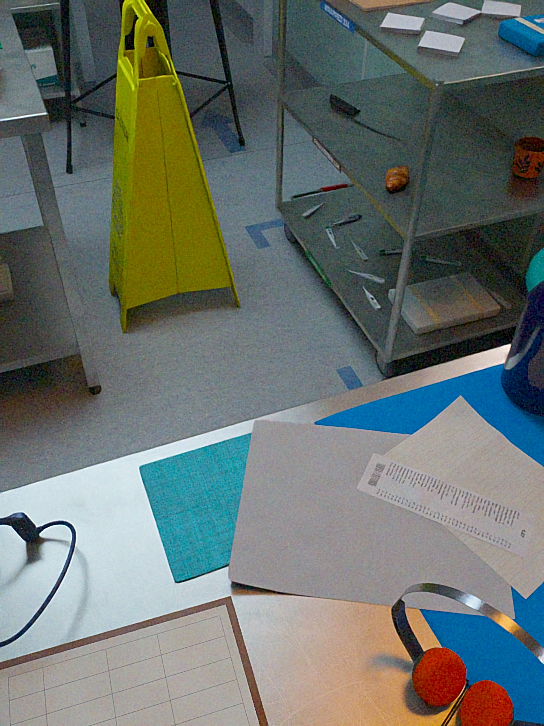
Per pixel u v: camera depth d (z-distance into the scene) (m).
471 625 0.655
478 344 2.243
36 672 0.617
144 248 2.089
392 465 0.784
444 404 0.851
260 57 3.899
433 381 0.881
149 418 2.007
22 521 0.685
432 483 0.764
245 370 2.149
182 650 0.632
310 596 0.674
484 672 0.624
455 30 1.649
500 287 2.226
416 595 0.675
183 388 2.092
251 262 2.543
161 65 1.949
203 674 0.617
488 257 2.483
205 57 3.891
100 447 1.930
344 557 0.703
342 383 2.114
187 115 1.836
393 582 0.684
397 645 0.641
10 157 3.072
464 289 2.160
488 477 0.772
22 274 2.157
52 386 2.093
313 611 0.663
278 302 2.383
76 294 1.805
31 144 1.500
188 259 2.182
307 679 0.618
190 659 0.626
